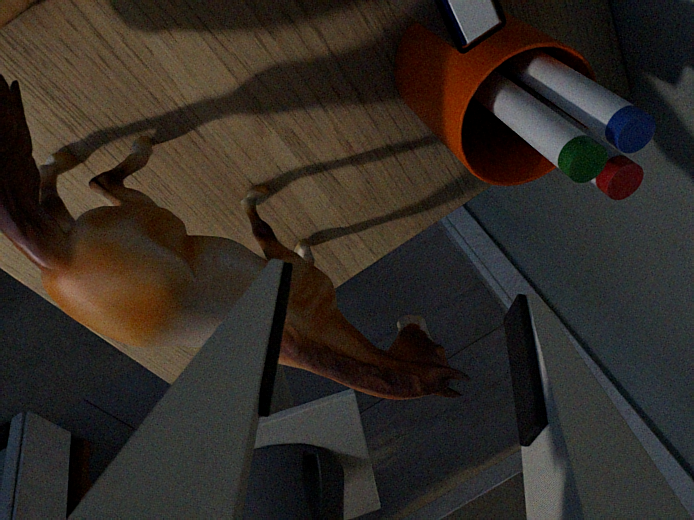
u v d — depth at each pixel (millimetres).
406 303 1815
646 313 703
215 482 87
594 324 966
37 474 1512
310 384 1906
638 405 851
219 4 286
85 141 306
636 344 851
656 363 809
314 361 254
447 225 1277
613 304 831
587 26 353
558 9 341
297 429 810
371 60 326
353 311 1769
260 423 783
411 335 287
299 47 311
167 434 92
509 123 265
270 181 352
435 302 1851
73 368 1587
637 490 96
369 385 254
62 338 1518
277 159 345
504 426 2416
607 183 240
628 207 540
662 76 350
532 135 248
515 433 2477
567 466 100
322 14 304
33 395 1601
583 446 102
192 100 310
